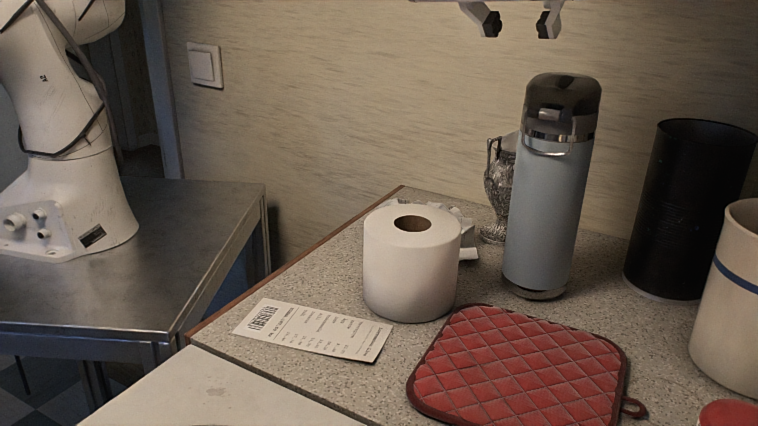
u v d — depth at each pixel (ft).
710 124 2.280
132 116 11.985
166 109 4.043
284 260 4.074
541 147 2.022
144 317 2.374
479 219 2.939
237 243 3.151
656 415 1.766
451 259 2.097
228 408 1.750
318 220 3.769
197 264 2.754
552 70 2.683
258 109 3.673
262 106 3.647
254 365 1.924
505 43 2.745
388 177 3.367
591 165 2.755
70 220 2.724
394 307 2.124
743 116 2.373
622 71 2.537
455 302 2.277
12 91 2.488
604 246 2.715
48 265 2.715
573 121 1.909
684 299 2.283
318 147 3.544
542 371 1.874
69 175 2.684
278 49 3.421
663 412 1.778
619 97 2.582
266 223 3.724
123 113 11.804
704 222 2.137
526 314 2.217
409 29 2.961
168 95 3.981
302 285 2.360
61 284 2.576
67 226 2.724
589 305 2.280
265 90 3.587
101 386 4.356
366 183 3.463
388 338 2.067
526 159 2.083
